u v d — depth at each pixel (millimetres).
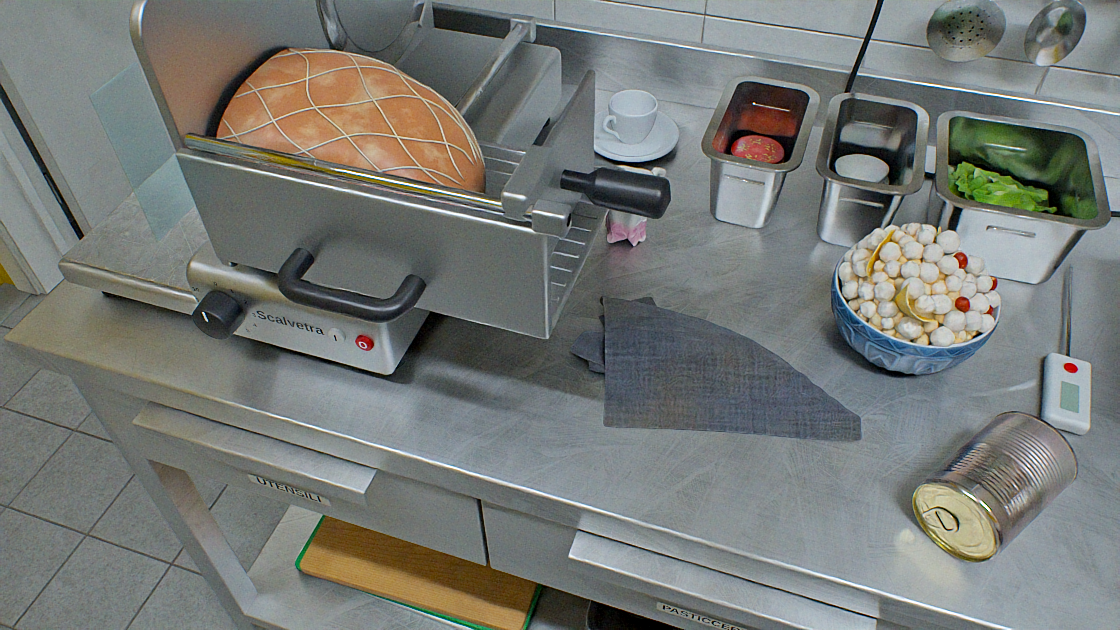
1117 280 902
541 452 760
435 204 610
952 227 872
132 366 836
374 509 886
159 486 1092
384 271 672
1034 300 883
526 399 802
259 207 668
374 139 690
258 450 825
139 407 901
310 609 1368
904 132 971
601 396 803
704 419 781
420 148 704
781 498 725
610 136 1081
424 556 1384
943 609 656
